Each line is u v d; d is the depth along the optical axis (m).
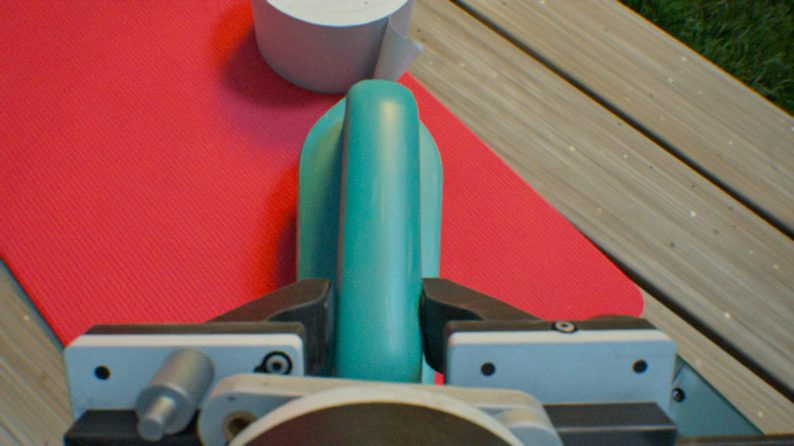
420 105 0.288
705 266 0.275
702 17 1.402
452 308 0.146
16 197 0.239
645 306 0.262
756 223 0.290
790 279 0.278
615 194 0.286
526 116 0.300
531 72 0.313
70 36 0.278
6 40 0.272
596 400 0.102
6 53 0.269
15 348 0.218
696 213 0.288
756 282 0.275
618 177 0.291
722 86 0.329
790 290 0.276
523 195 0.273
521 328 0.104
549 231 0.267
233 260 0.240
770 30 1.411
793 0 1.473
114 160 0.253
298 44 0.253
